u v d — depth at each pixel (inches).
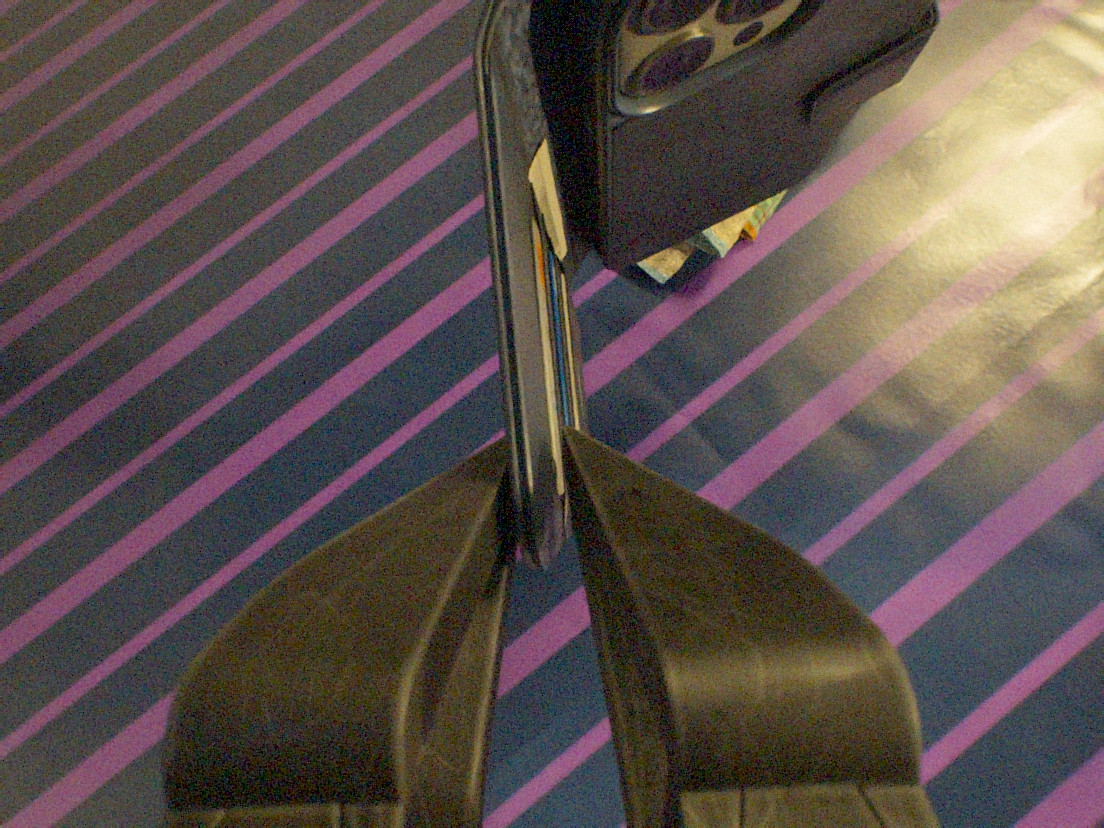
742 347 13.36
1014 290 12.80
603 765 11.60
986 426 12.18
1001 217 13.26
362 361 14.70
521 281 4.45
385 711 2.33
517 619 12.55
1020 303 12.72
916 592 11.58
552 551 4.72
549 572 12.71
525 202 5.35
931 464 12.14
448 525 3.53
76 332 16.22
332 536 13.64
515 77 4.87
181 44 18.50
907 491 12.08
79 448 15.25
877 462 12.31
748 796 2.31
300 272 15.66
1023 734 10.75
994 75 14.17
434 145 16.09
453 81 16.56
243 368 15.16
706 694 2.32
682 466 12.87
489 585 4.31
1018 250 13.01
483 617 4.17
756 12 5.25
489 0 4.16
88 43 19.11
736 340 13.43
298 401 14.68
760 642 2.44
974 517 11.77
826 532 12.10
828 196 14.00
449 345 14.46
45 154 18.12
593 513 3.80
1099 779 10.43
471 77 16.50
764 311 13.51
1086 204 13.06
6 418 15.82
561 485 5.65
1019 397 12.23
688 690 2.32
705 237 13.29
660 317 13.84
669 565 3.01
